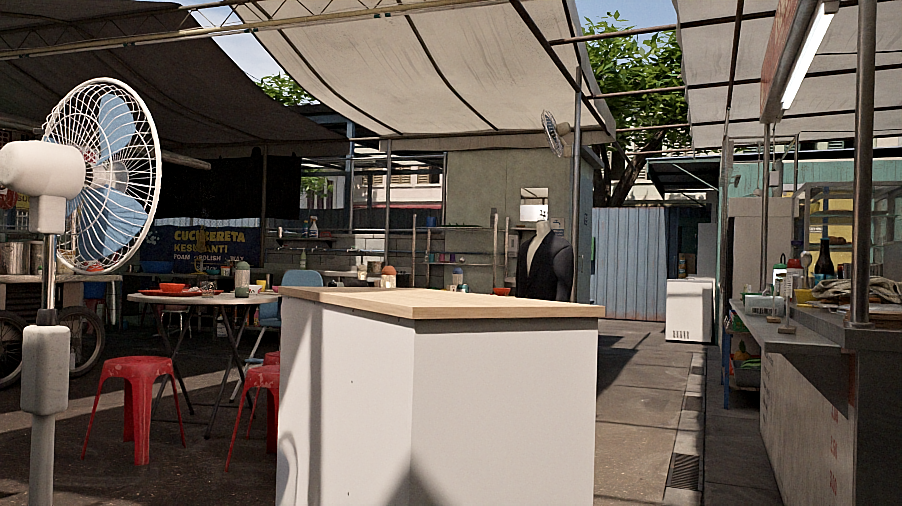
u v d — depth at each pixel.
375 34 5.375
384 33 5.351
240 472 2.998
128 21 5.745
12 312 4.679
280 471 1.923
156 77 6.521
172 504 2.586
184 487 2.782
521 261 3.906
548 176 7.179
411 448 1.198
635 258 12.964
